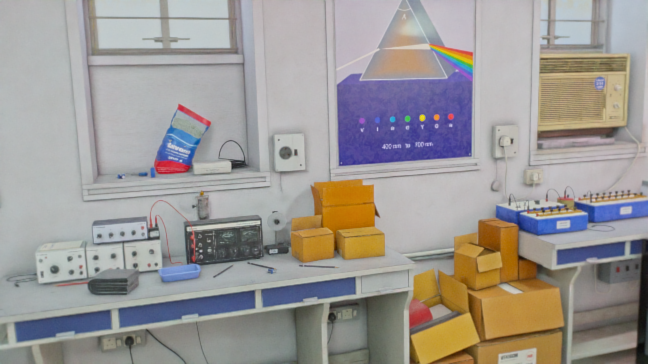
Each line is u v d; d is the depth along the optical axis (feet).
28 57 7.691
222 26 9.601
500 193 10.273
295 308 9.279
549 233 9.195
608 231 9.325
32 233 8.007
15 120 7.748
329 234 8.219
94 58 8.738
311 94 8.956
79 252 7.550
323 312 7.776
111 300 6.837
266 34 8.615
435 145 9.725
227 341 9.095
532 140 10.297
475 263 9.077
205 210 8.385
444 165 9.829
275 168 8.872
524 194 10.433
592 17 11.796
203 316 7.218
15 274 8.014
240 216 8.414
